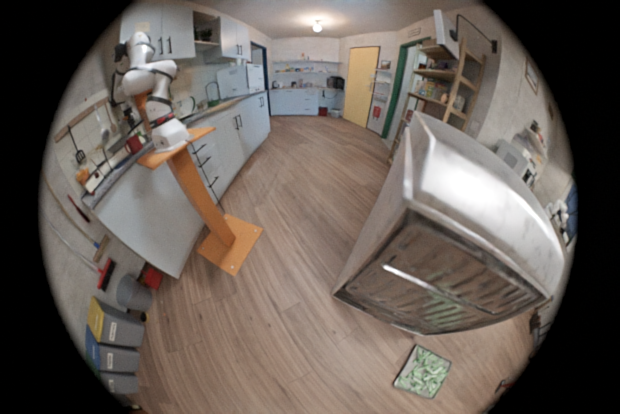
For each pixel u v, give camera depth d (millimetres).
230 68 1254
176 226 800
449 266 222
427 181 175
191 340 551
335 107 3899
